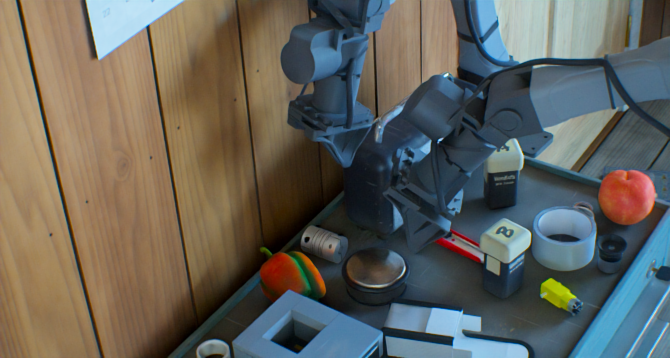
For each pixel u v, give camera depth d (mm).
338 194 1851
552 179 1825
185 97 1430
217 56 1460
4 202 1214
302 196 1755
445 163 1462
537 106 1377
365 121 1571
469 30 1718
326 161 1785
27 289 1287
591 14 2641
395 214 1683
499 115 1386
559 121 1387
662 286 1735
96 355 1436
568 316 1576
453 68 2073
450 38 2024
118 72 1308
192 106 1448
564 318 1573
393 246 1712
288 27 1579
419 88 1454
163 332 1548
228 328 1586
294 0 1570
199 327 1576
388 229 1693
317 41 1440
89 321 1403
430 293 1627
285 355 1455
